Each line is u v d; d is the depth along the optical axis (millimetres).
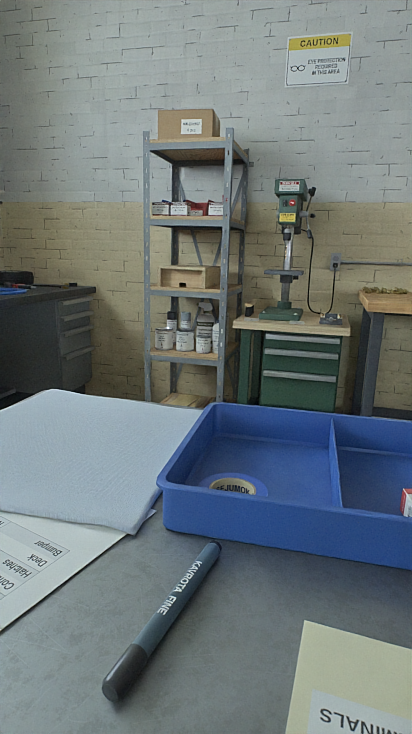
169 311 2858
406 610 301
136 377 3275
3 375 3025
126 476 459
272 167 2705
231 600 306
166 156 2676
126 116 2854
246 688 244
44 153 3052
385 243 2645
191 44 2660
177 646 269
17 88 2993
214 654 264
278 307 2659
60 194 3092
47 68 2911
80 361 3120
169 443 538
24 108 3014
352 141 2564
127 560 342
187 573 312
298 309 2649
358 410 2774
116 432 569
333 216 2682
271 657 263
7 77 2993
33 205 3163
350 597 311
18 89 2993
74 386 3074
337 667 257
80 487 432
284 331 2320
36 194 3138
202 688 244
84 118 2926
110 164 2954
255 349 2902
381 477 473
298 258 2790
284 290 2632
